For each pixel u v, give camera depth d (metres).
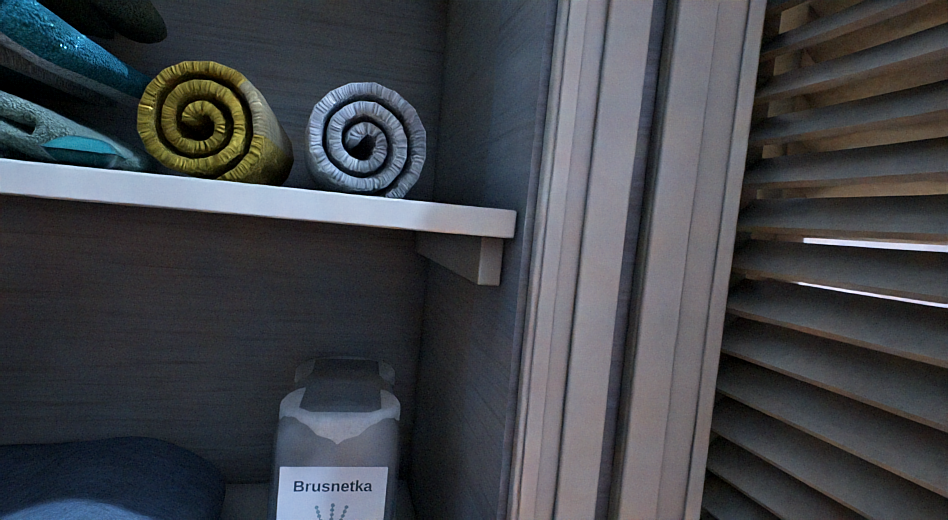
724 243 0.401
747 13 0.390
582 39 0.364
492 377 0.434
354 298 0.760
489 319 0.453
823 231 0.360
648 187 0.393
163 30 0.578
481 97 0.532
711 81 0.390
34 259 0.675
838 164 0.365
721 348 0.440
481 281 0.423
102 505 0.483
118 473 0.543
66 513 0.460
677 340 0.404
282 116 0.718
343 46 0.726
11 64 0.420
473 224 0.388
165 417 0.724
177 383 0.723
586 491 0.394
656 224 0.386
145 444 0.629
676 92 0.379
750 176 0.432
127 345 0.706
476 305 0.496
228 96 0.405
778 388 0.403
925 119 0.308
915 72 0.369
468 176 0.562
